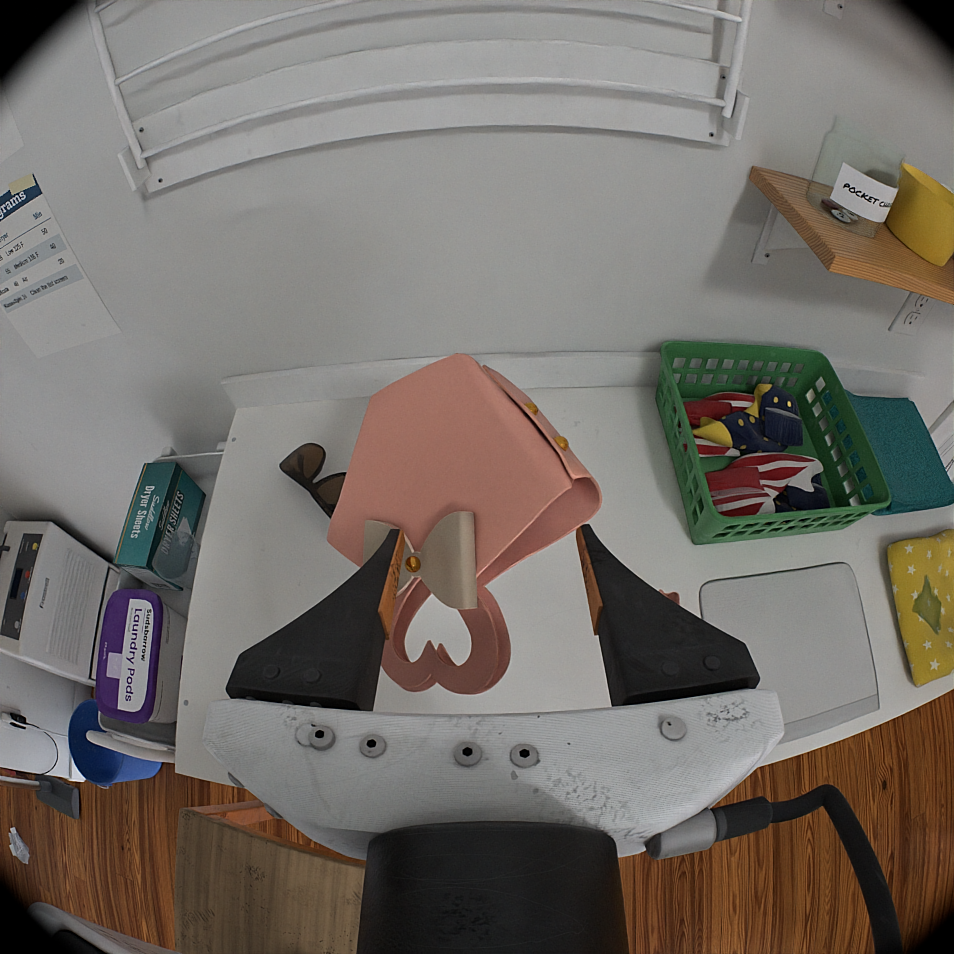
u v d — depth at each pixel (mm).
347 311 551
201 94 279
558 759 86
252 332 562
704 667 109
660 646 117
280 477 607
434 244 479
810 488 555
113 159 313
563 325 587
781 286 515
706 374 647
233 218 417
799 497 544
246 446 634
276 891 329
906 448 576
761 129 339
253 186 389
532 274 519
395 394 197
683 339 606
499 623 158
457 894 56
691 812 77
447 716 96
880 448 573
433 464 178
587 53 285
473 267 508
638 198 429
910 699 417
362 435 207
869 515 555
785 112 316
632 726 91
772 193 356
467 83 298
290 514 579
